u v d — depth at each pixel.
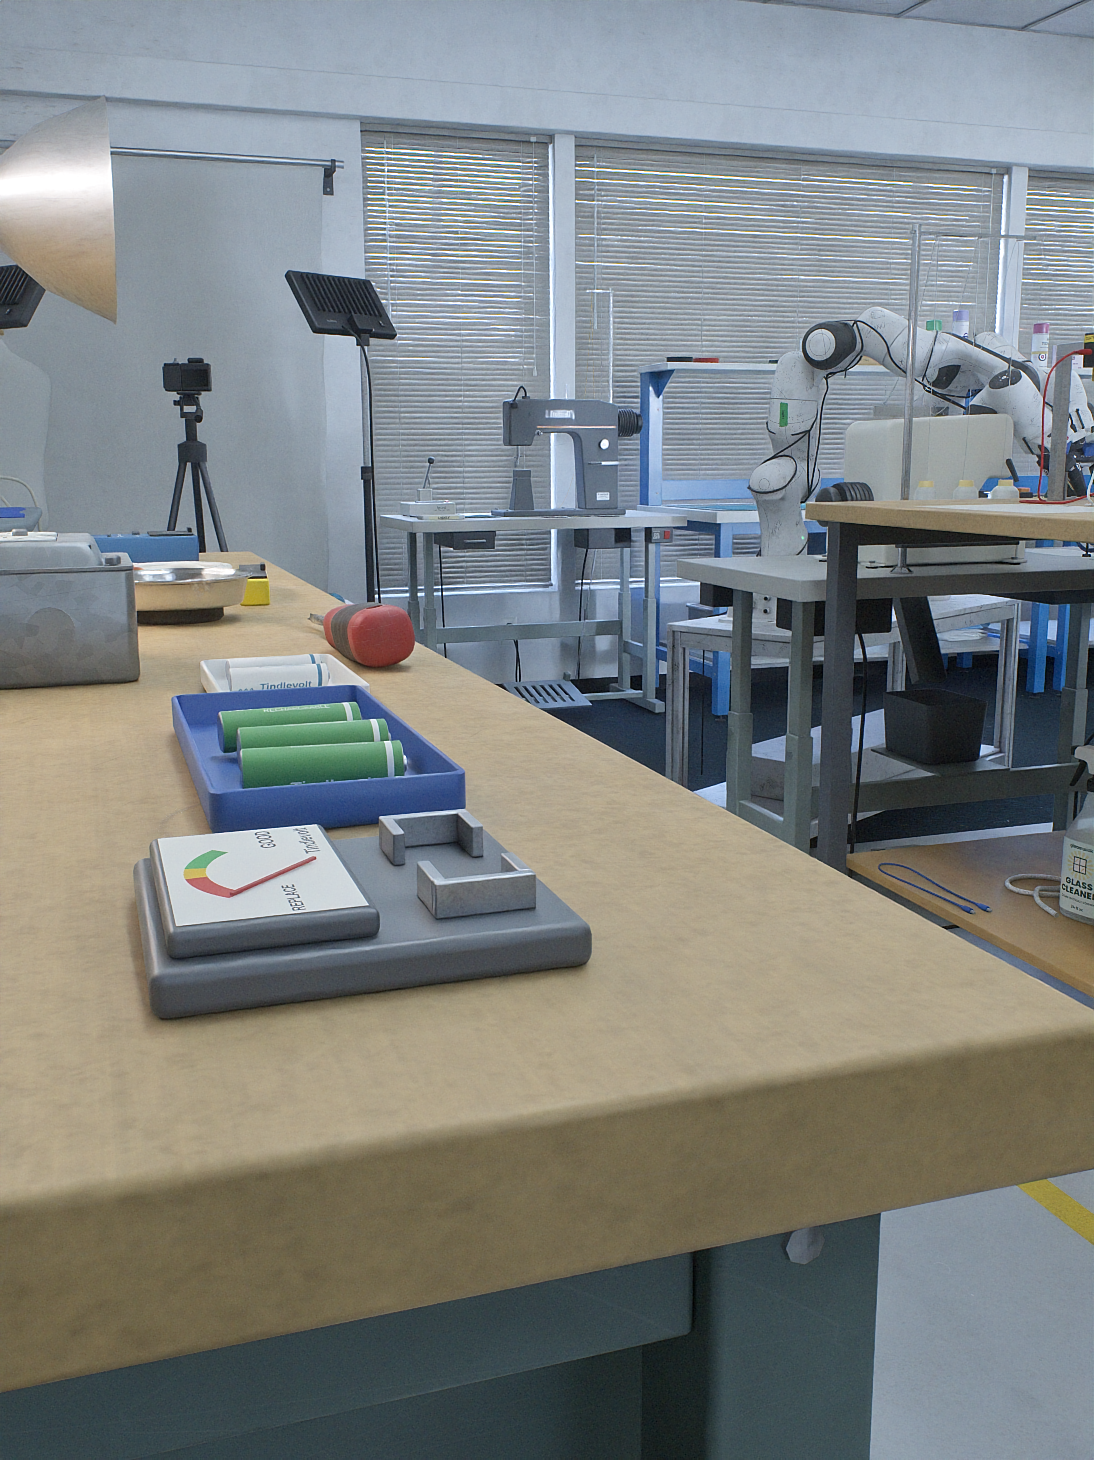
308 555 5.201
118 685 0.650
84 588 0.641
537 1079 0.237
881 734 3.654
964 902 2.289
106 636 0.648
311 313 3.924
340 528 5.321
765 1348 0.286
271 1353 0.259
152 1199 0.206
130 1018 0.264
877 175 5.809
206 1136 0.218
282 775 0.415
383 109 5.019
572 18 5.244
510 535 5.586
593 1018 0.263
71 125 1.049
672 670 3.345
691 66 5.426
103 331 4.820
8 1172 0.208
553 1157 0.227
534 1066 0.242
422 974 0.276
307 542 5.190
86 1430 0.250
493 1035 0.255
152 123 4.847
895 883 2.394
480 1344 0.274
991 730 4.957
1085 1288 1.650
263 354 5.003
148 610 0.867
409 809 0.403
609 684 5.798
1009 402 2.913
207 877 0.298
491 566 5.585
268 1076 0.239
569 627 5.481
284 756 0.417
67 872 0.357
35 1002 0.272
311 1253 0.216
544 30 5.219
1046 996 0.272
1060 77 5.954
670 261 5.597
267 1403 0.261
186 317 4.899
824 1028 0.258
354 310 4.049
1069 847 2.191
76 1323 0.206
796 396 3.182
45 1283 0.204
